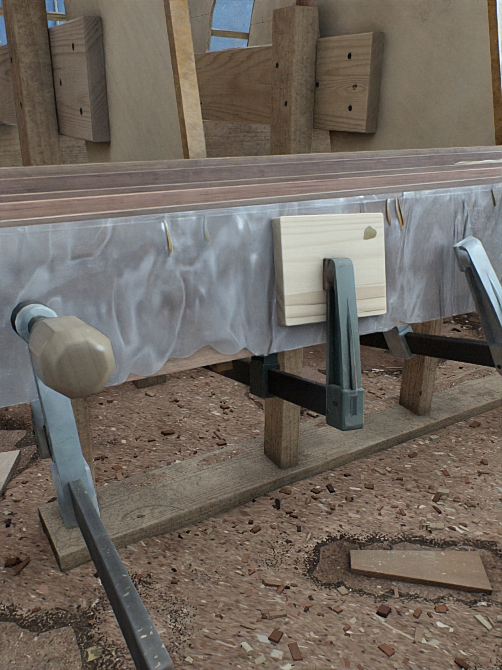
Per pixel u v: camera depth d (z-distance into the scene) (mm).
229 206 523
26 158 895
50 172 506
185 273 499
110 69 710
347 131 964
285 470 1262
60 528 1089
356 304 529
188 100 562
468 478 1281
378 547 1114
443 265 617
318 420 1457
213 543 1107
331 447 1346
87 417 1051
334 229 537
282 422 1225
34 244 448
